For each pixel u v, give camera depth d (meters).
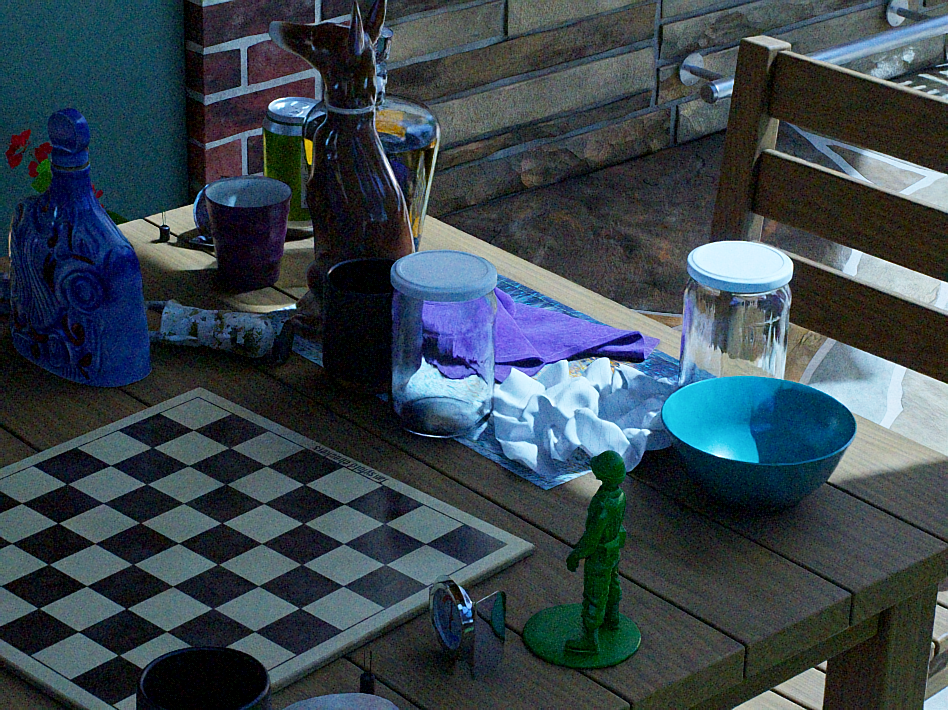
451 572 1.771
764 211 2.563
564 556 1.812
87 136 2.006
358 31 2.037
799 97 2.506
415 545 1.805
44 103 3.612
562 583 1.777
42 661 1.652
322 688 1.645
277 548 1.795
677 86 4.648
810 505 1.892
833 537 1.848
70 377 2.053
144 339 2.052
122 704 1.608
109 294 2.011
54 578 1.749
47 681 1.630
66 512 1.836
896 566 1.811
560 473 1.926
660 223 4.362
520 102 4.376
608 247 4.257
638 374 2.037
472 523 1.836
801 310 2.553
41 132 3.626
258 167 3.877
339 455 1.929
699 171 4.597
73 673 1.640
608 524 1.649
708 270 1.956
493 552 1.798
